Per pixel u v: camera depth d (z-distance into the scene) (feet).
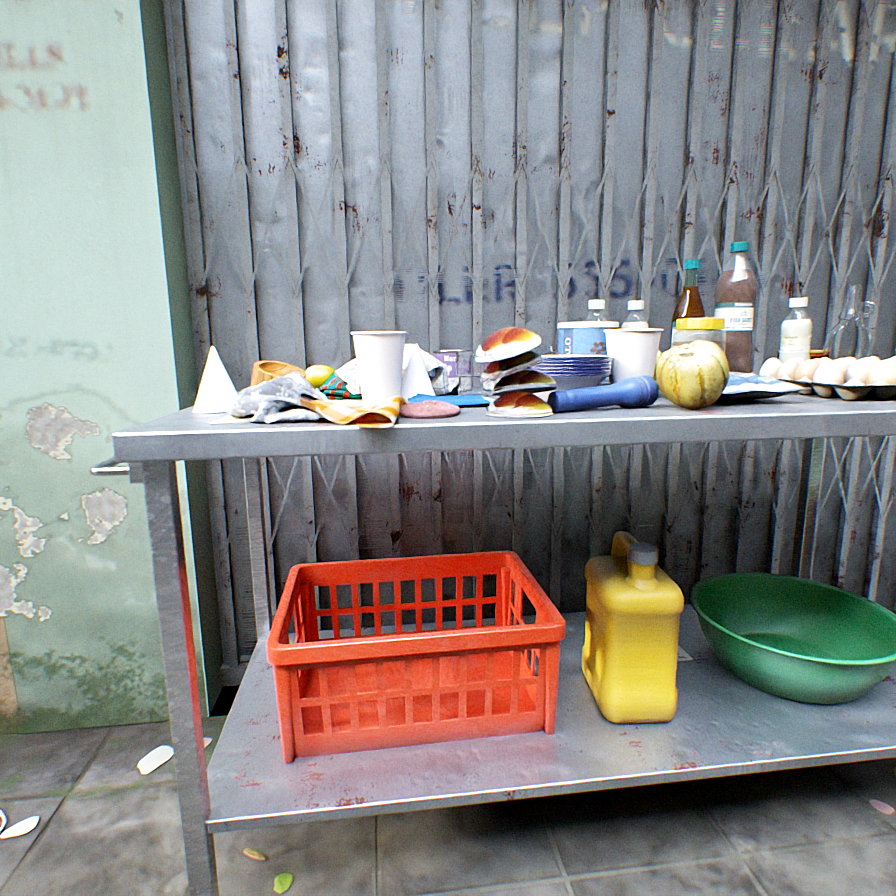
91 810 3.479
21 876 3.048
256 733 3.078
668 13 4.281
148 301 3.761
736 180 4.491
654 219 4.545
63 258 3.653
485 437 2.252
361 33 4.049
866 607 3.677
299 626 3.496
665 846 3.181
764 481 4.990
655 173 4.397
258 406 2.270
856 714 3.173
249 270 4.165
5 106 3.466
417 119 4.196
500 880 2.995
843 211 4.654
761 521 5.154
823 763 2.877
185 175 4.001
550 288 4.540
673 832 3.271
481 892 2.936
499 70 4.206
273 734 3.069
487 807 3.466
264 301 4.290
